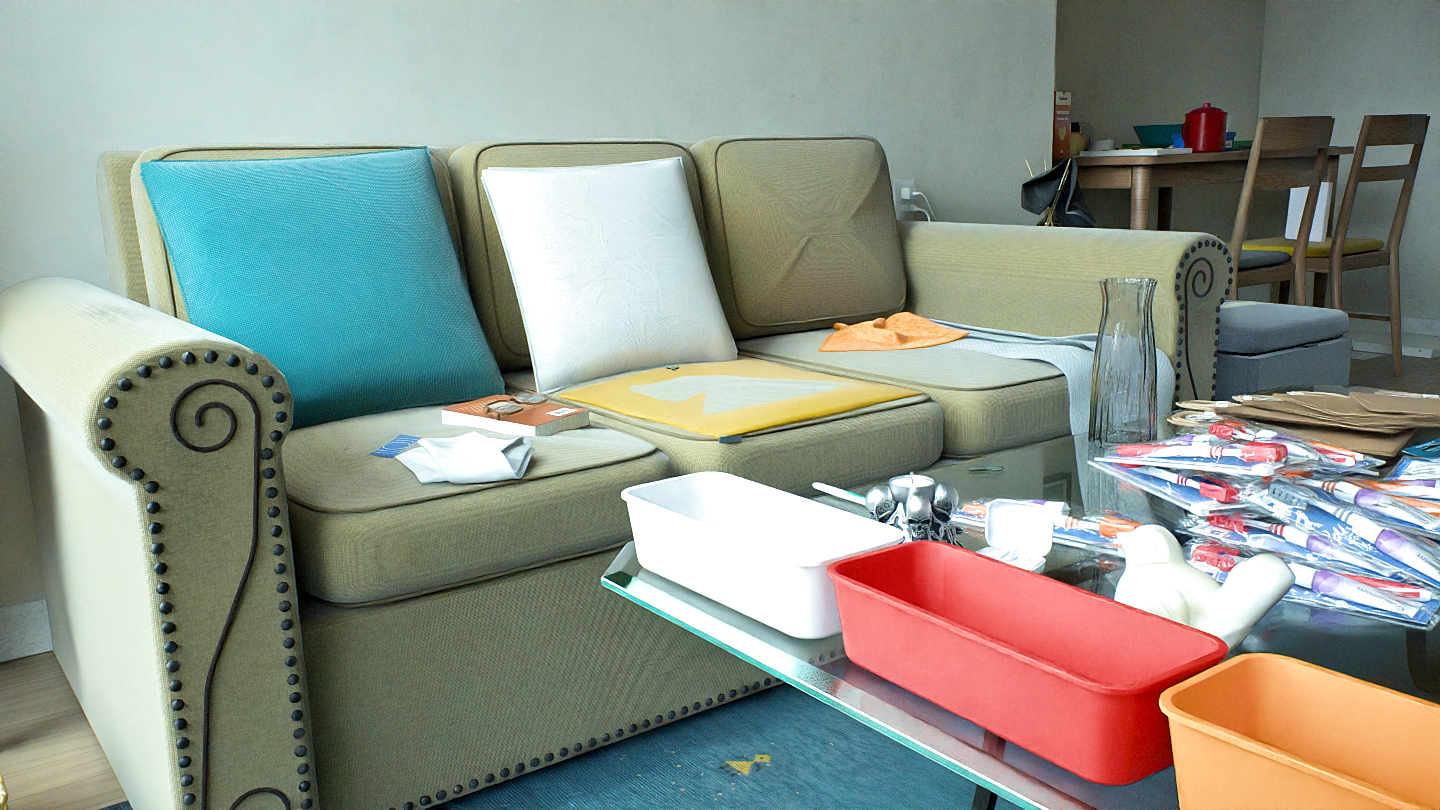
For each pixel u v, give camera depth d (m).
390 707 1.436
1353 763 0.690
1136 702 0.693
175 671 1.250
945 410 1.957
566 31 2.474
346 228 1.800
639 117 2.603
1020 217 3.360
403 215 1.865
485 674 1.504
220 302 1.692
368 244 1.809
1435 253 4.672
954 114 3.153
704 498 1.161
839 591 0.879
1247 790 0.633
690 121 2.680
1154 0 4.643
